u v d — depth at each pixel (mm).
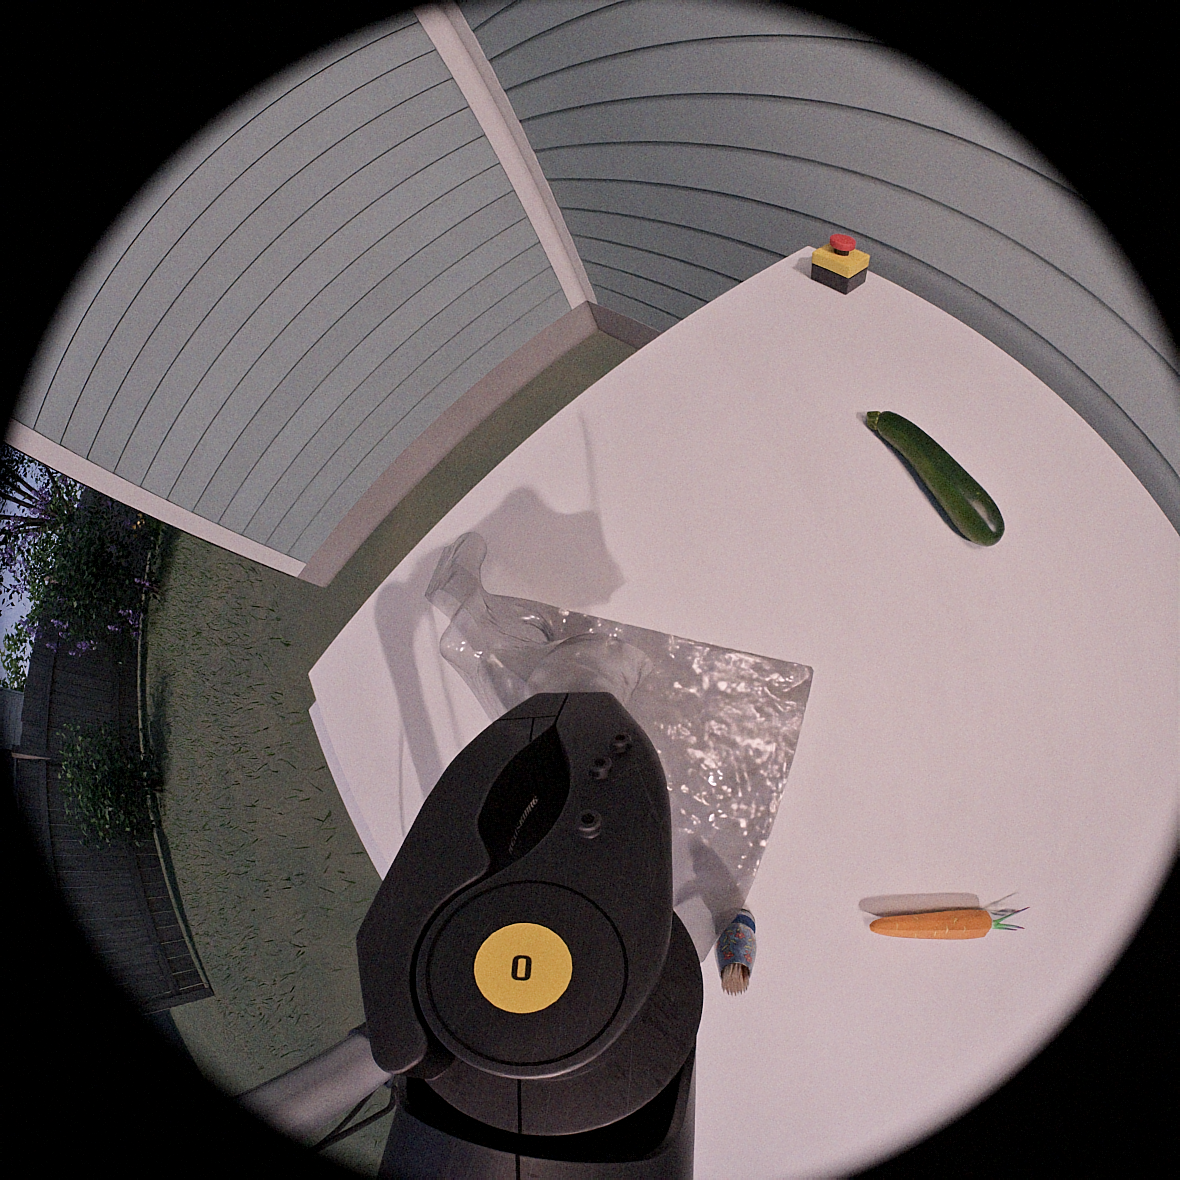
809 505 370
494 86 484
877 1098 148
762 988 252
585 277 1220
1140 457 216
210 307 559
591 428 475
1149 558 202
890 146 230
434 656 451
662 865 69
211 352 651
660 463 432
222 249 468
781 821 301
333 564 1543
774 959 260
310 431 1080
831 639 332
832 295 435
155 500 764
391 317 988
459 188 760
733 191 512
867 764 292
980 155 144
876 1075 166
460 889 66
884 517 343
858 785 289
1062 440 280
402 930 55
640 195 683
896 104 161
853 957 236
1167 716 152
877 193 319
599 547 425
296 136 354
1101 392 233
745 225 577
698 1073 228
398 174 621
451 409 1416
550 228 1033
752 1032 235
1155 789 138
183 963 1228
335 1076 97
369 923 55
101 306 286
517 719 125
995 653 273
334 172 509
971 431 329
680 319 1058
